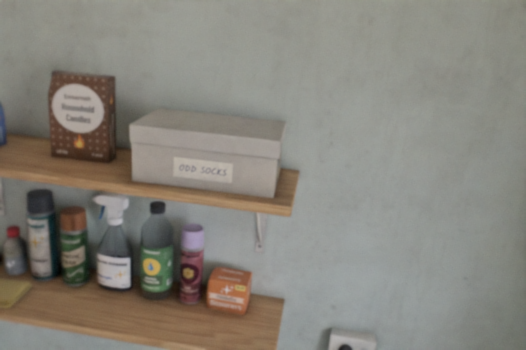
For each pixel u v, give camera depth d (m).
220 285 1.116
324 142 1.074
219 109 1.085
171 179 0.927
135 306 1.127
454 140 1.031
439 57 0.983
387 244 1.130
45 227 1.149
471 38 0.963
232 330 1.074
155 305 1.137
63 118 1.002
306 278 1.190
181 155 0.909
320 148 1.080
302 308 1.219
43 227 1.146
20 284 1.138
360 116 1.044
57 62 1.105
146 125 0.900
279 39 1.017
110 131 1.015
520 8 0.934
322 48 1.010
